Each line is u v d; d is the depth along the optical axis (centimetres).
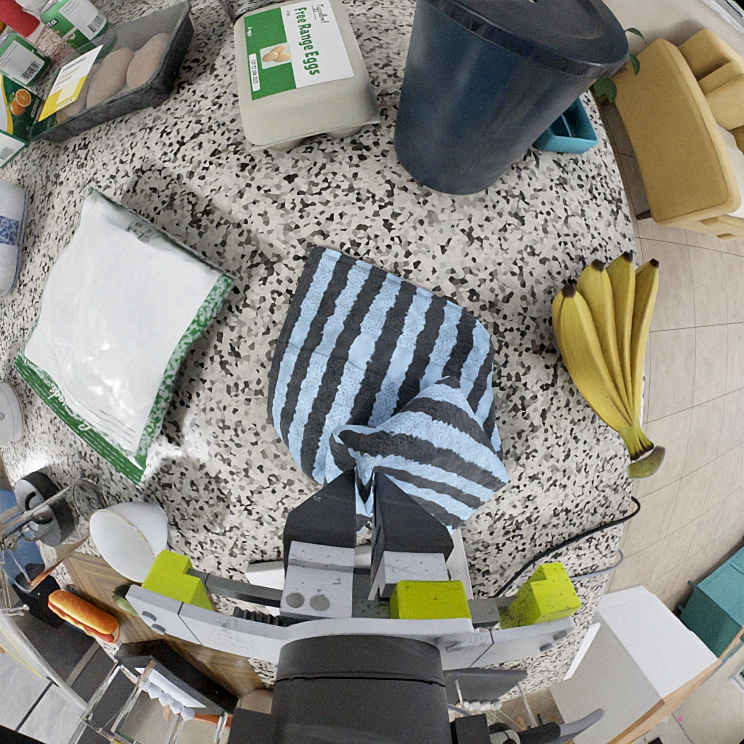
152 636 31.8
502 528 28.7
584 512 28.8
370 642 6.9
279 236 24.6
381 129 23.2
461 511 25.4
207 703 29.8
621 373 22.5
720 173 51.9
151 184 23.4
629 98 76.9
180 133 22.6
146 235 20.5
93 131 21.7
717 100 42.9
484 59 8.8
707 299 115.0
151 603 7.3
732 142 57.5
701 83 43.0
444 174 20.8
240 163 23.4
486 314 25.7
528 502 28.3
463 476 21.4
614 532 29.5
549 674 34.3
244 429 26.9
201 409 26.6
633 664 83.0
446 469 19.7
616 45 6.3
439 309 24.3
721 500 136.7
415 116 16.2
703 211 67.6
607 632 112.9
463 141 15.8
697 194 66.4
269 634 7.6
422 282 25.2
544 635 8.1
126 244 19.4
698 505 135.3
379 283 24.3
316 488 27.7
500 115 12.3
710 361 120.3
